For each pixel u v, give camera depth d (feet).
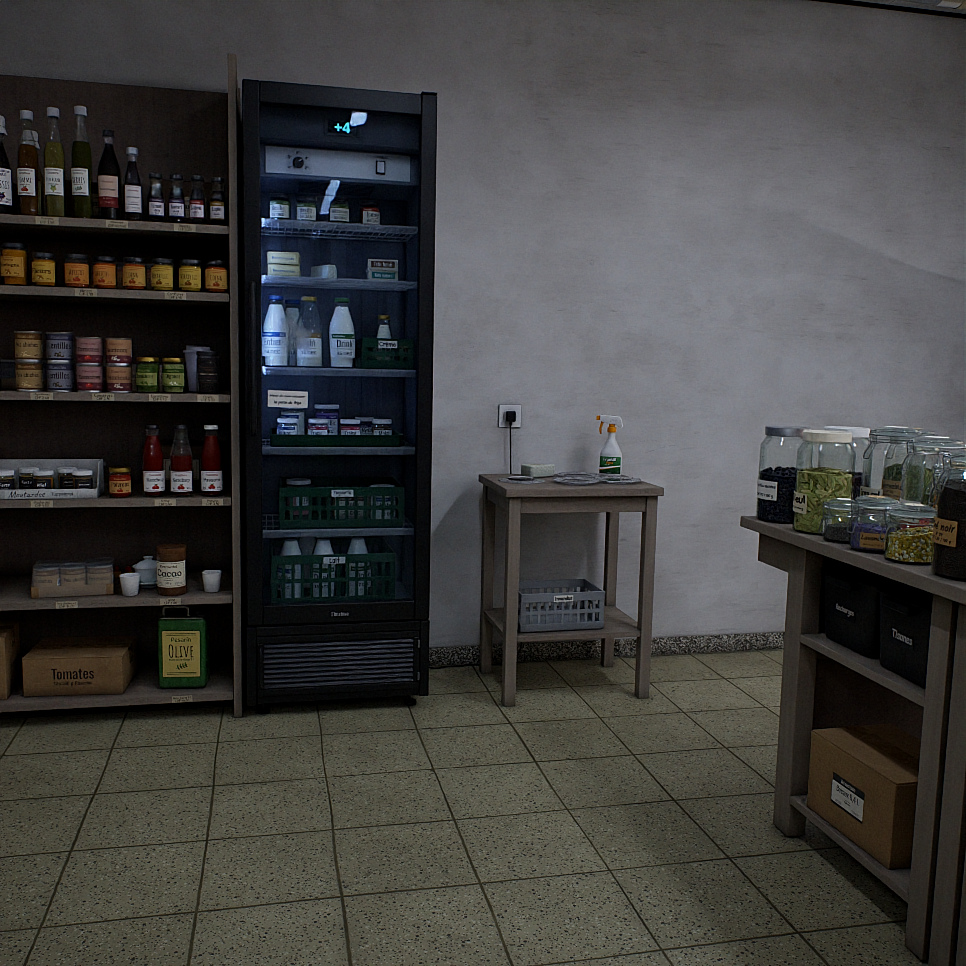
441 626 11.723
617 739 9.530
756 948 6.123
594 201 11.490
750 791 8.414
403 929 6.245
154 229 9.128
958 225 12.620
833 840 7.563
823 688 7.697
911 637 6.241
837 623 7.110
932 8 11.999
